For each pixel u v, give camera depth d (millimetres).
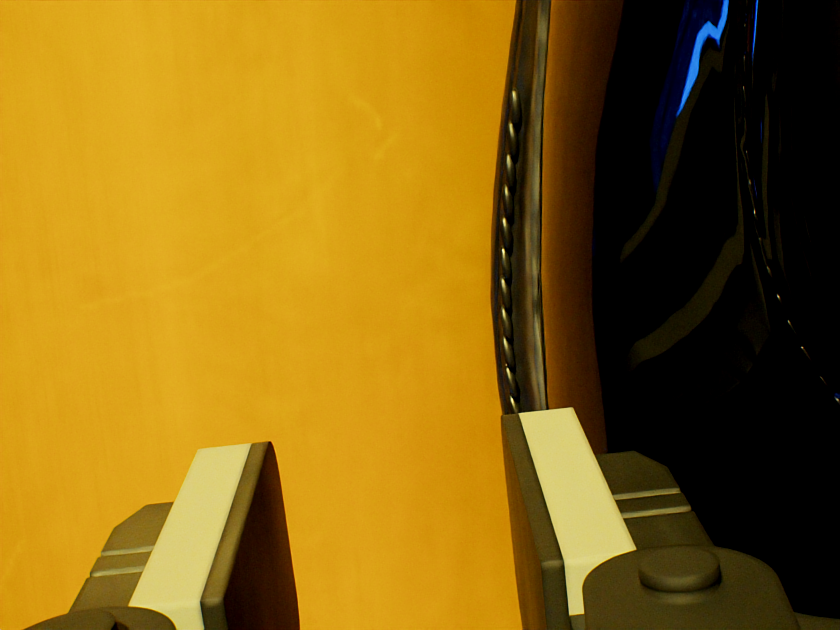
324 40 158
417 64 159
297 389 169
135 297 165
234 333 167
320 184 162
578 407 131
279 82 159
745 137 107
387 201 163
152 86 159
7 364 167
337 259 165
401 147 161
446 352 168
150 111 160
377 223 164
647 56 108
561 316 130
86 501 172
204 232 164
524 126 145
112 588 102
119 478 171
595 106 115
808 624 84
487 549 174
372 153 162
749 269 112
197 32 158
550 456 109
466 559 175
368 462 171
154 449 170
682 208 113
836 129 140
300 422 170
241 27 158
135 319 166
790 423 116
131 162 161
